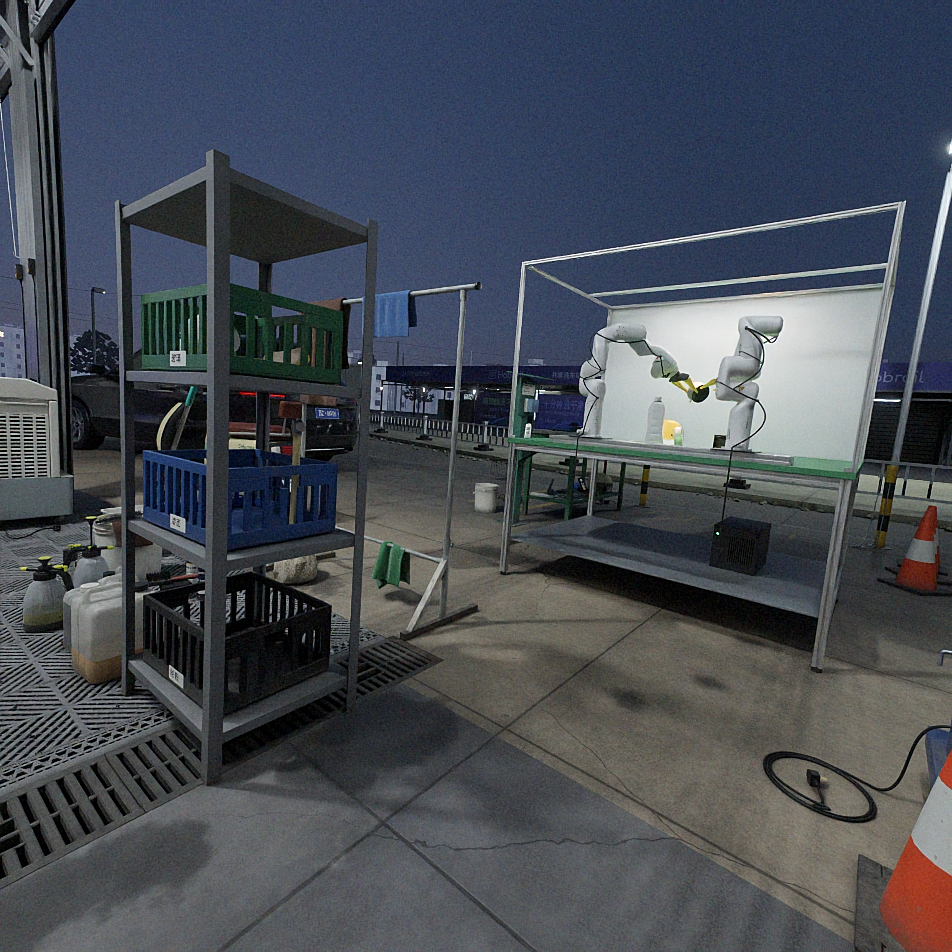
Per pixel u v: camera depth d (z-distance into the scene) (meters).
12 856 1.090
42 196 3.794
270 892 1.036
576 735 1.600
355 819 1.223
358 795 1.296
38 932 0.947
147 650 1.607
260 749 1.440
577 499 4.971
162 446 4.088
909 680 2.161
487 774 1.401
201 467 1.338
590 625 2.456
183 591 1.690
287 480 1.712
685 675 2.038
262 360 1.327
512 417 3.014
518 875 1.109
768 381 3.279
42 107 3.786
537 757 1.484
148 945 0.932
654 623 2.542
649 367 3.733
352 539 1.557
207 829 1.173
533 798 1.327
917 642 2.576
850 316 3.014
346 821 1.215
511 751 1.501
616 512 5.588
